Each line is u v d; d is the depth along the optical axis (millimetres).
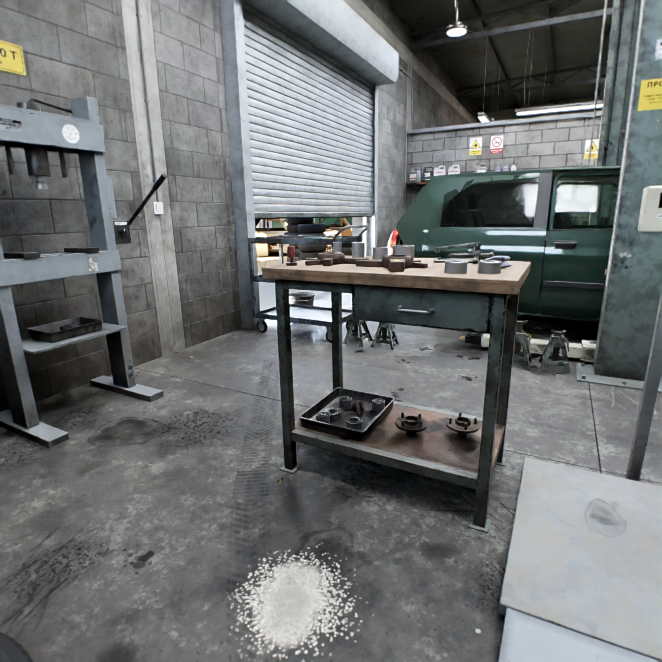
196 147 3458
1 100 2220
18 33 2247
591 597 1117
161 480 1774
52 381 2634
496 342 1294
